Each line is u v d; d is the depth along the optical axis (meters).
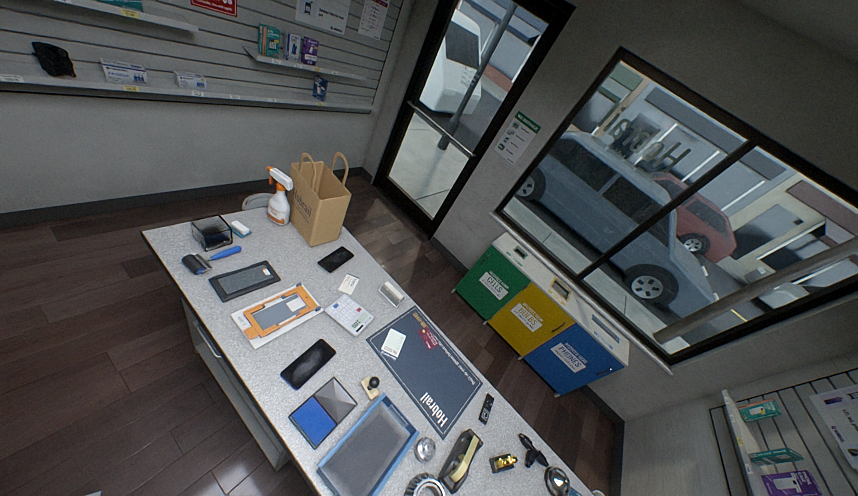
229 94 1.565
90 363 1.239
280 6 1.579
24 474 0.986
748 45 1.336
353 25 1.950
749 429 1.520
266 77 1.783
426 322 1.100
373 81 2.410
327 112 2.318
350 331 0.919
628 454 2.074
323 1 1.713
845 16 1.003
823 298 1.504
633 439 2.142
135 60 1.325
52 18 1.093
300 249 1.064
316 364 0.812
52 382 1.154
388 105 2.660
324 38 1.871
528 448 0.927
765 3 1.199
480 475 0.821
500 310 2.313
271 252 0.999
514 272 2.117
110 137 1.465
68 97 1.269
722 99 1.440
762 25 1.294
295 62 1.757
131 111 1.453
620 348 1.965
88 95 1.296
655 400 2.149
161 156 1.690
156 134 1.597
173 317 1.490
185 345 1.434
